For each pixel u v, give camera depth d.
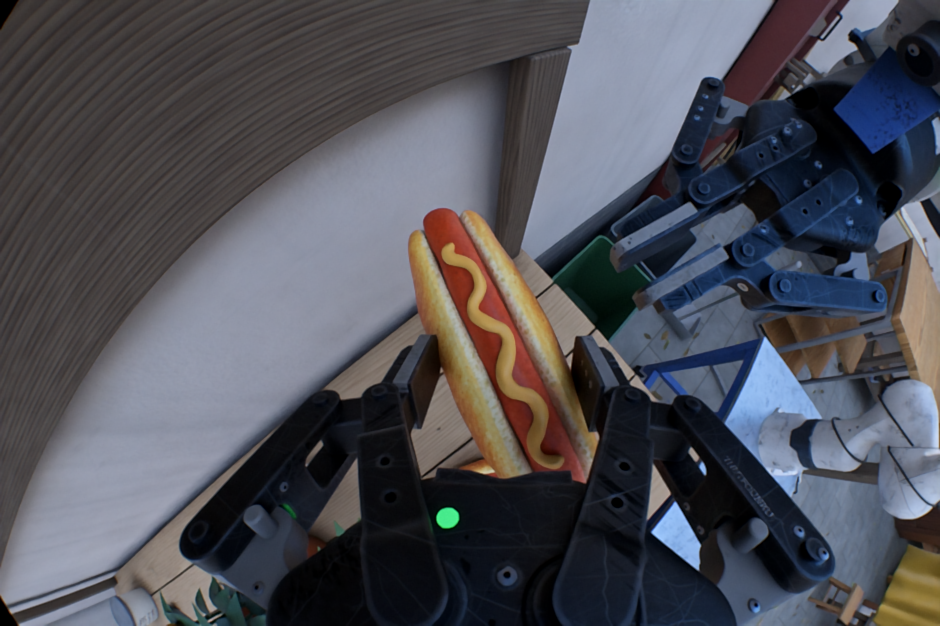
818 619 0.693
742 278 0.079
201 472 0.340
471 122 0.237
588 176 0.564
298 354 0.341
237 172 0.101
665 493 0.407
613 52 0.253
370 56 0.102
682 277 0.085
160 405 0.185
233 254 0.166
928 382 0.306
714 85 0.081
